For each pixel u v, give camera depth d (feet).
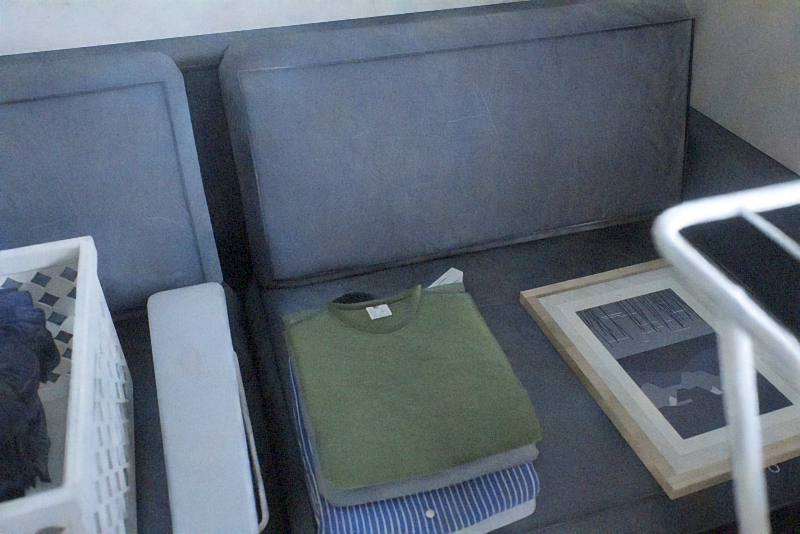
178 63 3.523
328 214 3.533
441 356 2.881
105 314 2.947
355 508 2.485
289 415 3.163
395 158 3.525
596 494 2.799
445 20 3.545
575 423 3.091
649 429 2.990
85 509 1.887
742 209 1.335
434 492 2.585
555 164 3.807
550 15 3.647
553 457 2.940
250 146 3.334
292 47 3.316
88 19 3.742
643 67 3.752
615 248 4.142
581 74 3.659
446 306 3.130
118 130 3.120
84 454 1.989
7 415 2.278
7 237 3.138
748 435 1.194
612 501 2.778
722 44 4.367
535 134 3.717
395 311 3.139
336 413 2.610
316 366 2.817
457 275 3.695
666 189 4.073
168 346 3.016
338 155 3.441
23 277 2.806
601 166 3.881
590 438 3.022
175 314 3.186
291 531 3.153
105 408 2.554
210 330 3.096
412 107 3.453
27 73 3.058
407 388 2.744
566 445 2.992
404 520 2.475
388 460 2.438
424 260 3.968
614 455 2.949
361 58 3.300
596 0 4.278
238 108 3.310
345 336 2.986
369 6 4.150
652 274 3.863
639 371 3.265
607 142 3.845
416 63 3.386
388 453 2.463
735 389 1.189
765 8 3.994
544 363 3.398
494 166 3.718
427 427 2.582
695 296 3.705
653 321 3.546
